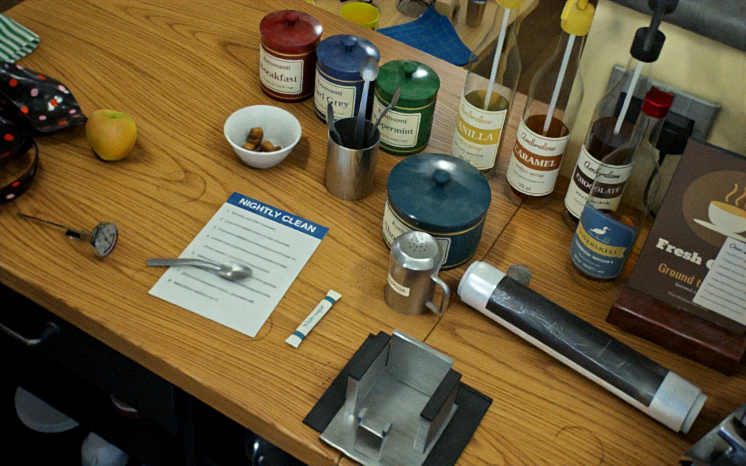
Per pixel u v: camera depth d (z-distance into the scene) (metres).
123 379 1.234
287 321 1.146
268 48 1.398
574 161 1.381
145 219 1.244
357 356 1.114
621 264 1.206
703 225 1.080
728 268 1.099
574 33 1.157
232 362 1.093
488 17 2.195
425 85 1.339
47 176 1.282
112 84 1.441
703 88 1.210
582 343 1.104
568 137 1.260
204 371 1.080
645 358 1.095
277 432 1.044
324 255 1.232
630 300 1.180
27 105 1.368
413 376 1.069
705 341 1.151
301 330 1.130
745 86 1.180
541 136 1.248
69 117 1.340
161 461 1.456
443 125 1.461
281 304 1.164
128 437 1.479
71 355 1.274
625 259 1.202
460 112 1.312
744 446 0.963
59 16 1.553
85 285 1.152
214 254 1.211
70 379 1.545
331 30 1.616
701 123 1.229
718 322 1.153
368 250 1.248
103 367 1.245
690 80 1.213
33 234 1.203
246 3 1.647
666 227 1.106
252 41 1.566
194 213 1.262
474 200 1.205
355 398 1.027
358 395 1.029
